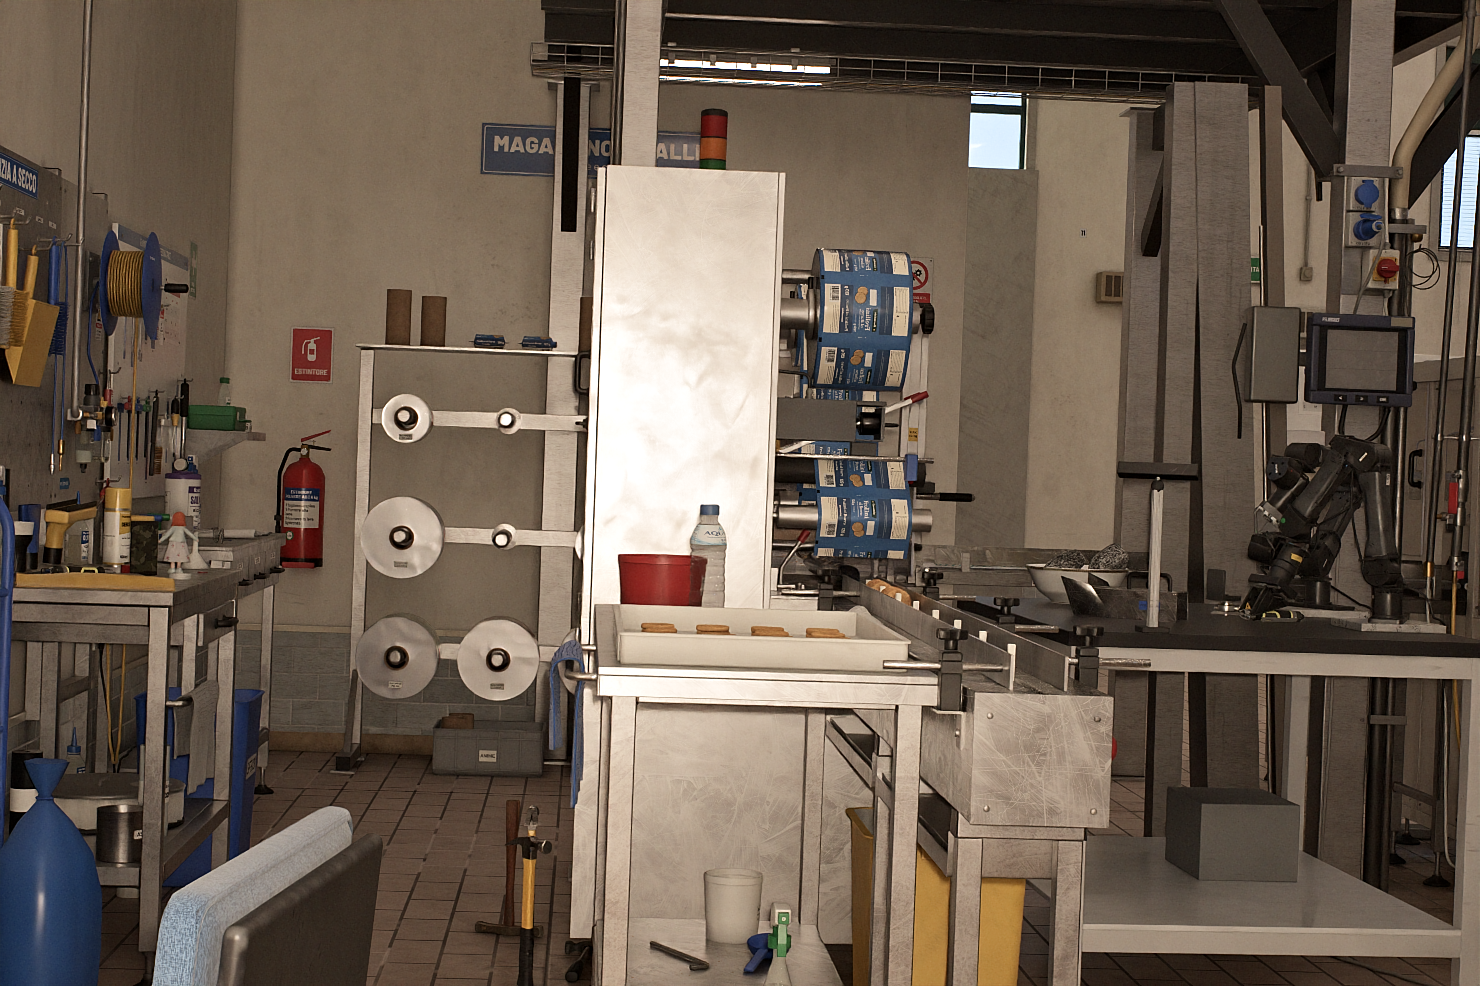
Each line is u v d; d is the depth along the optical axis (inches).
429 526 344.29
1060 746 120.53
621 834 127.95
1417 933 199.69
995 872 127.45
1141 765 362.45
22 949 180.75
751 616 152.53
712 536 160.02
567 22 324.36
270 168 358.44
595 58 348.20
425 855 271.93
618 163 237.74
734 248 198.02
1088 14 305.10
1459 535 259.74
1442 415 259.56
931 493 331.58
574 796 134.13
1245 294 263.97
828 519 200.02
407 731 360.70
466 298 360.59
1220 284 263.78
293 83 358.48
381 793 319.10
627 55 259.42
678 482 198.00
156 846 199.17
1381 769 266.45
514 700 361.67
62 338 228.03
